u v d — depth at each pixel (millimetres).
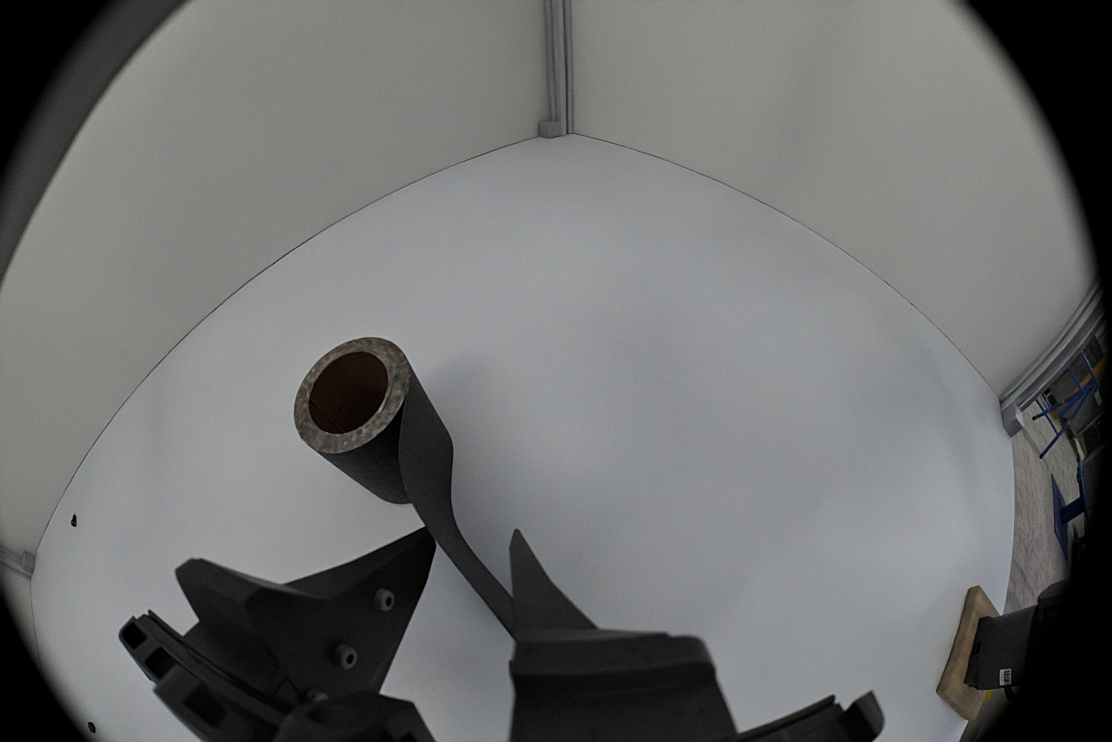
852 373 205
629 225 318
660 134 409
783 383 205
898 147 169
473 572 110
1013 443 642
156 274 218
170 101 124
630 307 250
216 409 218
